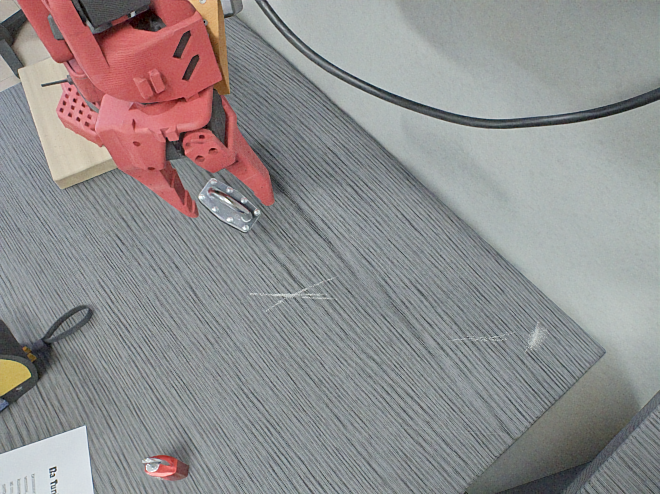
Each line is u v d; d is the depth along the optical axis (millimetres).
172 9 261
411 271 456
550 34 308
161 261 466
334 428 395
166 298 449
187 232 479
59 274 462
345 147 522
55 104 534
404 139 502
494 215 456
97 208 494
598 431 525
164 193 349
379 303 442
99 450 391
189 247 472
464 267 456
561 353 419
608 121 310
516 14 319
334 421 398
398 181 501
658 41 261
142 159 304
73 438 395
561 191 374
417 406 402
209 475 382
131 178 510
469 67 377
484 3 333
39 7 369
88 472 384
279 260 464
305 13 514
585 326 443
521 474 775
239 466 384
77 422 401
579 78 309
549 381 408
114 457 389
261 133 533
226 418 400
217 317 439
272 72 573
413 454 385
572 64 308
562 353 419
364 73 491
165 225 483
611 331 419
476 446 387
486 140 407
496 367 414
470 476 377
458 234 472
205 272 460
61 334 428
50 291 454
